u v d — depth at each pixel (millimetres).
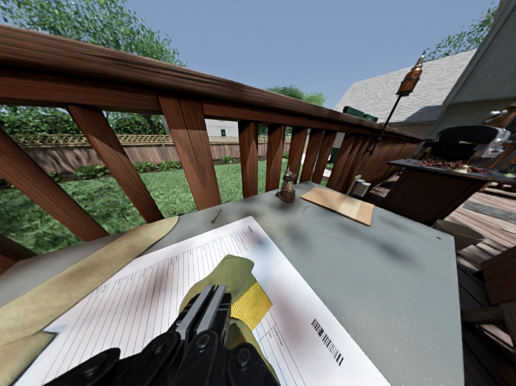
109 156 231
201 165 328
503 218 1420
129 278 169
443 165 1107
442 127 4072
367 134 875
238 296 152
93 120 203
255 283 166
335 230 270
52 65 147
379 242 241
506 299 552
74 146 3992
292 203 377
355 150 902
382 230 274
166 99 233
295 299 152
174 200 2687
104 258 193
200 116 276
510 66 2787
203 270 182
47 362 103
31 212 2133
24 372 98
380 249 226
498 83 2964
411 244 238
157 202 2587
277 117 388
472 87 3273
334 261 202
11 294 147
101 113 208
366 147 954
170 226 266
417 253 219
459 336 124
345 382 99
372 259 206
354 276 180
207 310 62
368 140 921
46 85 161
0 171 172
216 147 6595
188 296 97
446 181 1063
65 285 156
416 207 1268
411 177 1250
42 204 210
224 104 291
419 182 1209
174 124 257
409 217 1334
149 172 4752
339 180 1058
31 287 155
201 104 268
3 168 174
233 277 99
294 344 118
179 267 185
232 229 264
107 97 194
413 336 124
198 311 61
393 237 255
